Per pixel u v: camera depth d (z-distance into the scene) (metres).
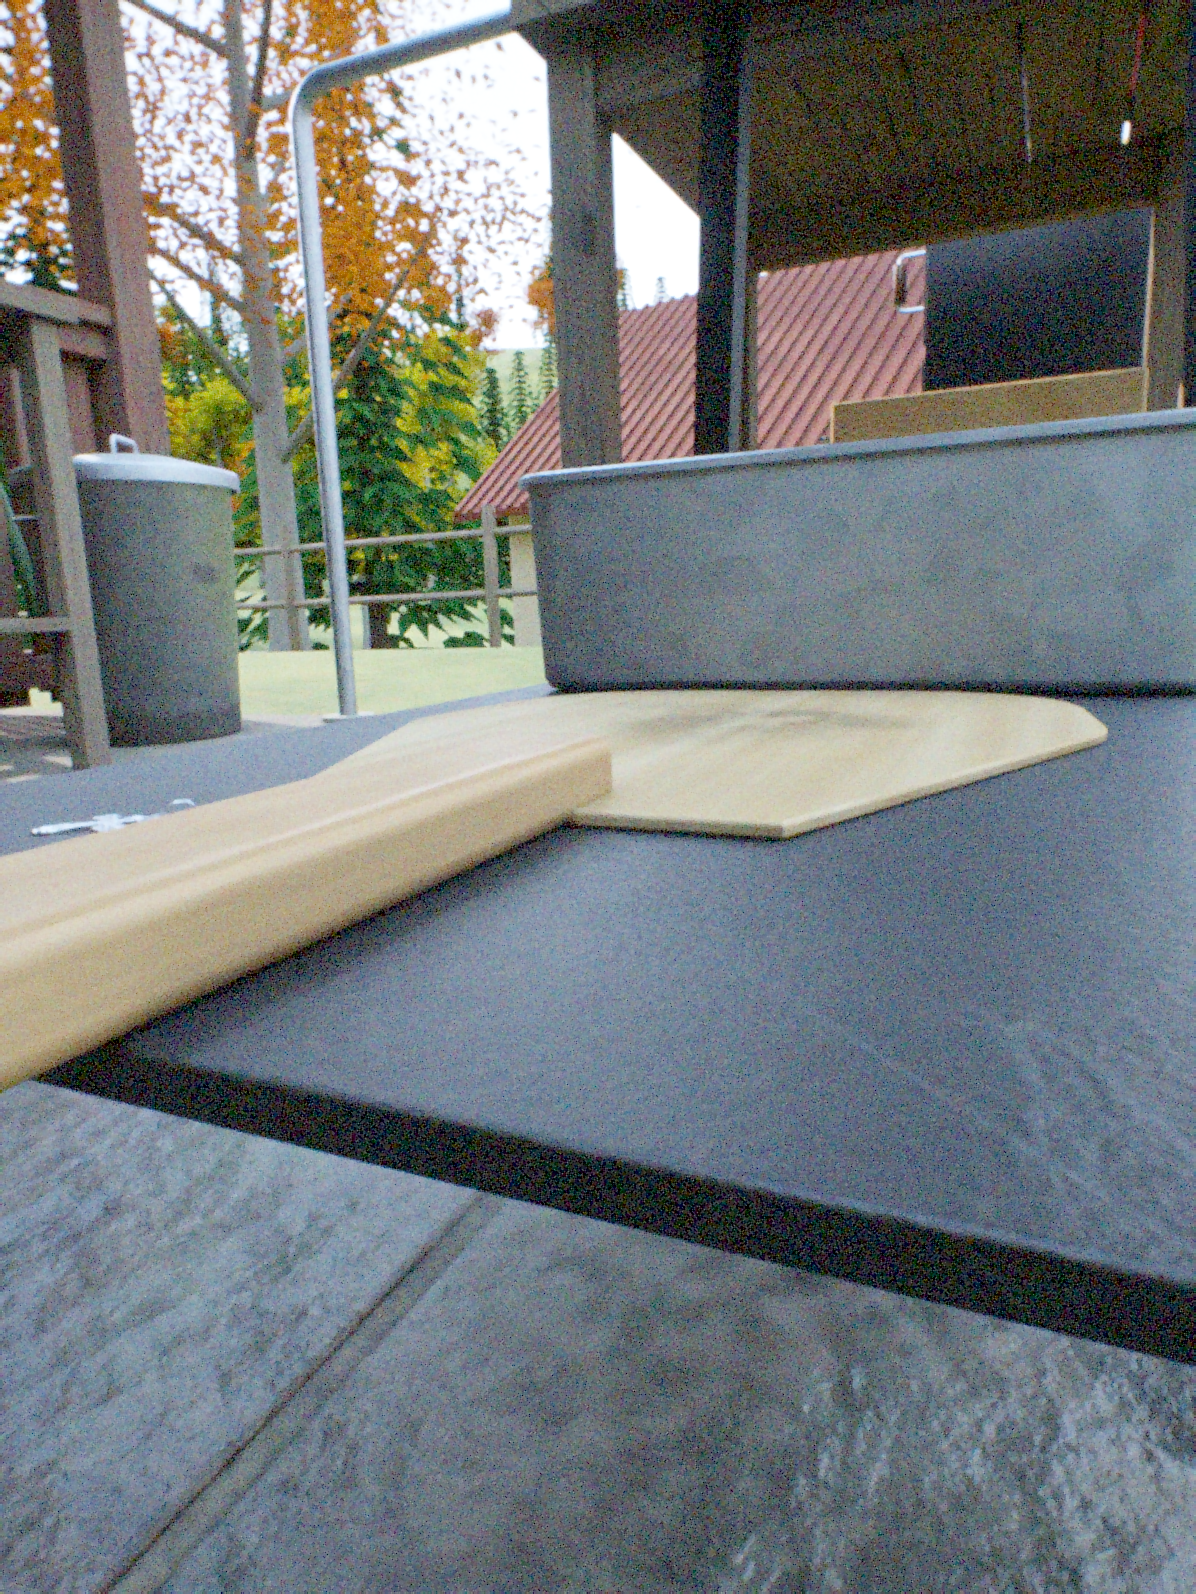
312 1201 0.415
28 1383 0.321
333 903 0.114
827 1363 0.318
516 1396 0.309
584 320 0.855
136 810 0.200
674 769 0.208
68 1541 0.265
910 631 0.362
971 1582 0.246
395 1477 0.282
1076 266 1.249
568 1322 0.340
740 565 0.382
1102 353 1.255
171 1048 0.089
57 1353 0.334
